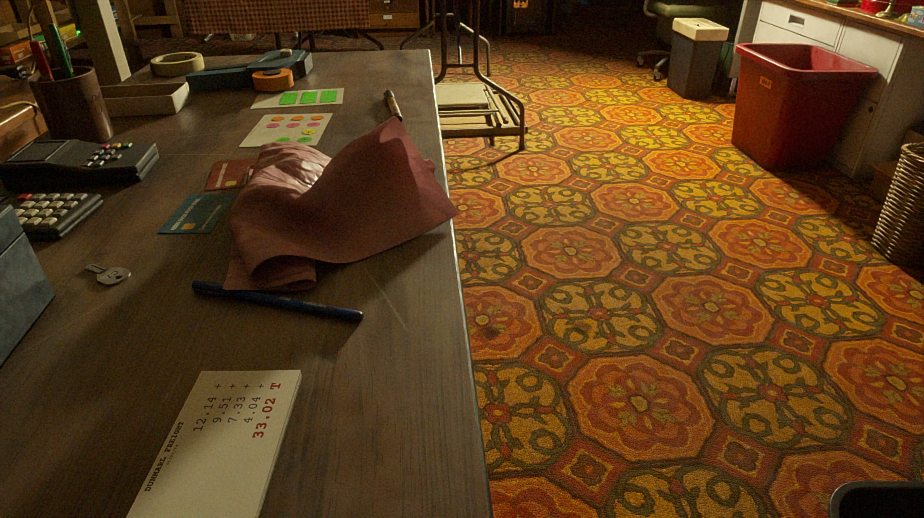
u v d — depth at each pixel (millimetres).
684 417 1284
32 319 426
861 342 1492
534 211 2134
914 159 1786
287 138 764
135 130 805
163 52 4509
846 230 2003
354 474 318
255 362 396
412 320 435
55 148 660
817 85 2190
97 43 1148
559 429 1261
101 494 306
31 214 555
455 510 299
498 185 2327
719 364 1430
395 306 450
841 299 1655
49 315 441
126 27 4082
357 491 309
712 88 3517
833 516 669
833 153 2482
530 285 1730
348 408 360
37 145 666
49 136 791
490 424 1275
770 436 1233
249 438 333
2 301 394
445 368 391
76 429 344
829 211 2127
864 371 1399
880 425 1251
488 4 4708
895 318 1576
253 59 1158
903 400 1313
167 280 482
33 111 997
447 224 562
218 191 630
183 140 767
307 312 444
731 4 3798
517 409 1311
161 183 650
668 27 4003
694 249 1899
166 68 1050
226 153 725
